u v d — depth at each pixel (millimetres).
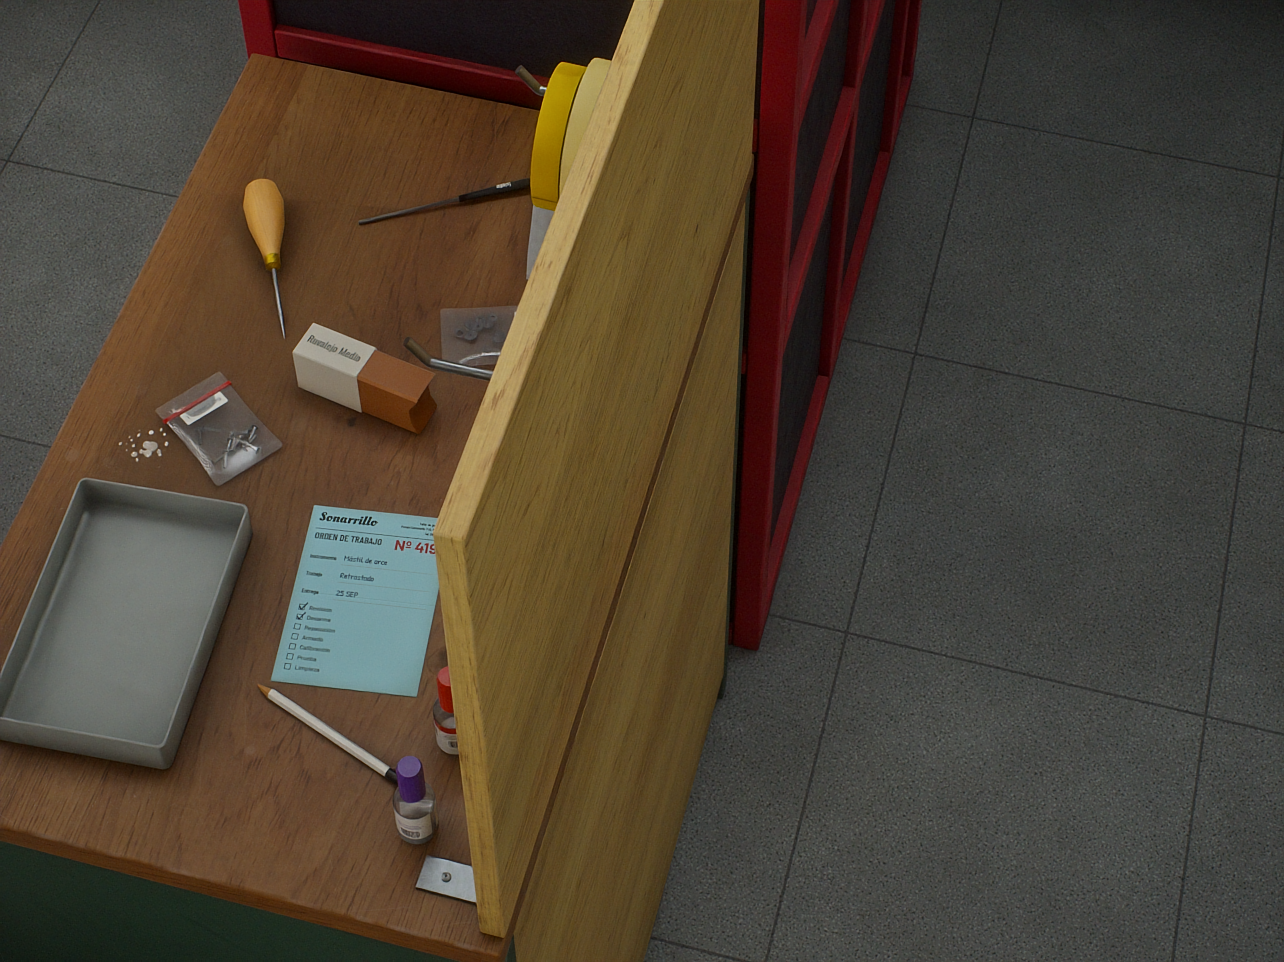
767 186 2005
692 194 1655
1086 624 2572
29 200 2944
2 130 3016
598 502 1530
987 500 2670
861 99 2598
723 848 2411
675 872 2395
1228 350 2800
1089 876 2392
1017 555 2626
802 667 2539
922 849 2410
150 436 1752
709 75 1625
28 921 1704
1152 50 3101
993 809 2438
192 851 1549
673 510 1873
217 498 1719
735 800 2444
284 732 1603
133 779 1581
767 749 2480
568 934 1774
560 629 1487
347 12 1995
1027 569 2614
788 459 2598
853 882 2388
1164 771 2464
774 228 2041
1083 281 2864
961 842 2415
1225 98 3048
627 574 1709
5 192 2952
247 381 1783
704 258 1769
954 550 2630
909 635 2563
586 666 1612
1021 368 2784
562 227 1300
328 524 1704
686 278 1703
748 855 2407
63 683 1621
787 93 1917
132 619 1652
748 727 2495
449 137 1934
